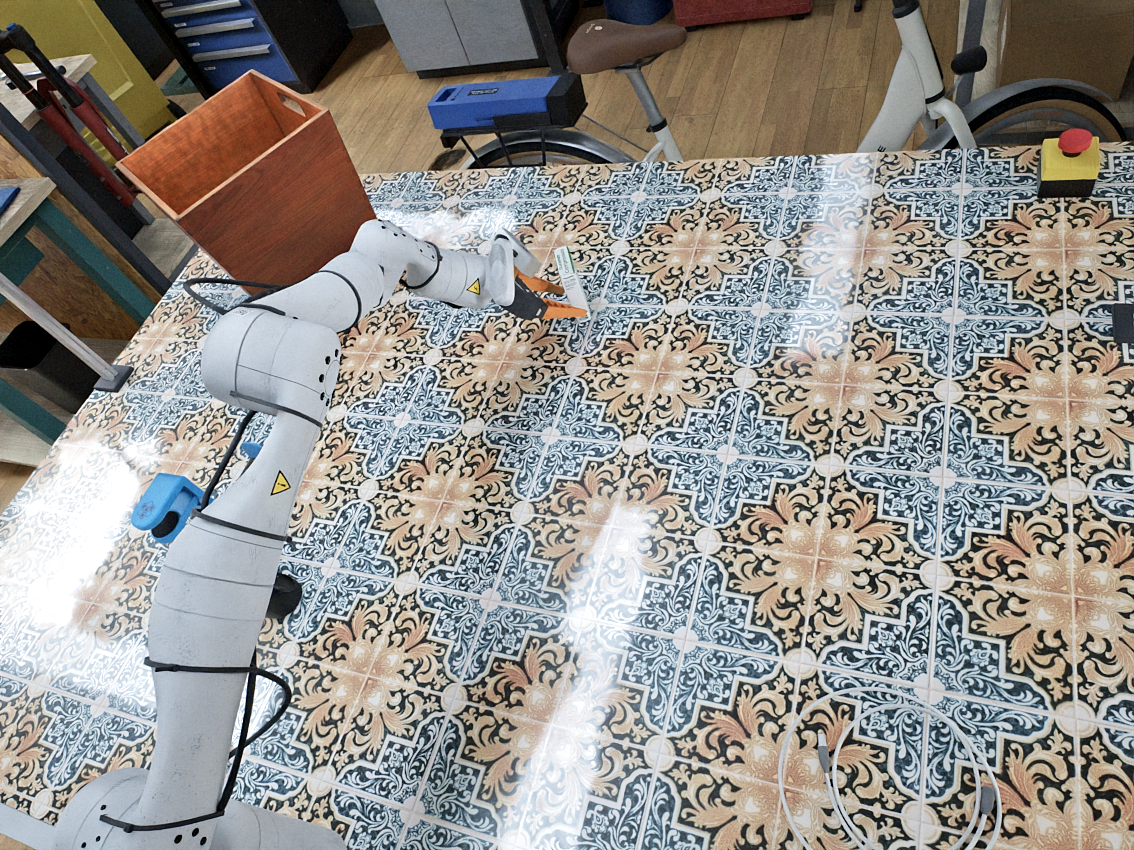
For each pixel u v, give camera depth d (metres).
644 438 1.087
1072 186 1.105
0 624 1.226
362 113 3.727
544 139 1.851
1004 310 1.044
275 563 0.682
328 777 0.933
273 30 3.707
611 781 0.842
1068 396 0.949
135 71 3.735
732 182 1.342
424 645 0.998
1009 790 0.739
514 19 3.274
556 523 1.048
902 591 0.871
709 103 3.006
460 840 0.850
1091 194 1.114
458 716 0.932
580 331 1.240
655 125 1.782
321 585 1.097
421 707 0.951
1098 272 1.037
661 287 1.246
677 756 0.838
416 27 3.445
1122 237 1.058
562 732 0.887
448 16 3.353
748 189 1.321
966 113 1.586
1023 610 0.825
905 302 1.096
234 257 1.222
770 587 0.916
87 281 2.574
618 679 0.904
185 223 1.139
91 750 1.047
